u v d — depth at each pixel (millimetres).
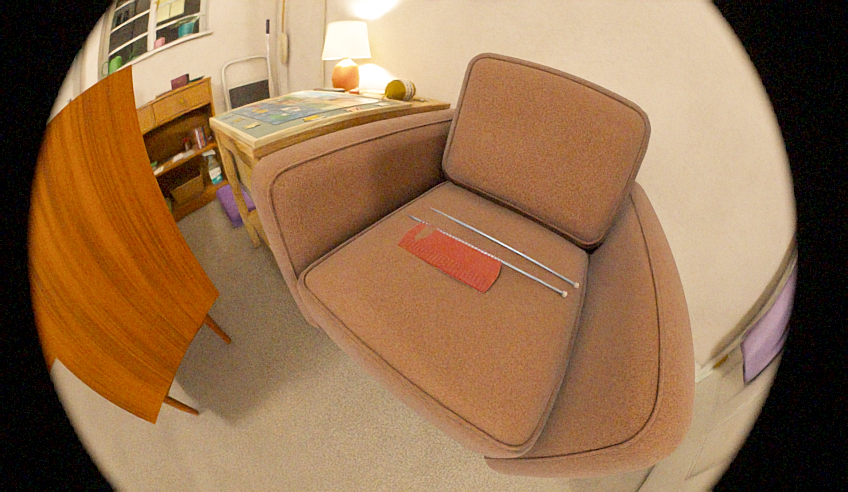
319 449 453
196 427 376
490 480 412
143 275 256
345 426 516
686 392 78
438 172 645
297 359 641
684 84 230
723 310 316
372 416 548
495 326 319
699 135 267
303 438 467
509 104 424
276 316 740
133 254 229
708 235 347
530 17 440
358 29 664
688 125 286
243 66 1099
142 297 251
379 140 424
